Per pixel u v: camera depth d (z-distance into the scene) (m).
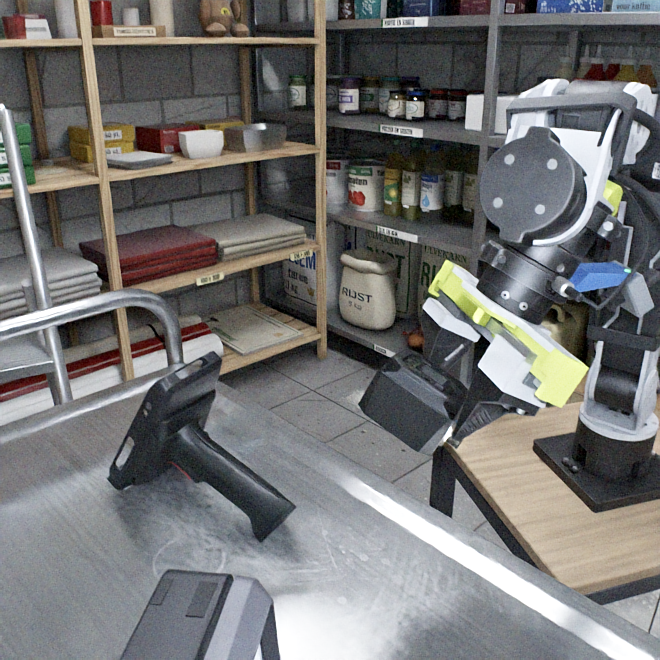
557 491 0.797
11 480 0.712
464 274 0.541
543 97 0.427
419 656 0.505
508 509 0.766
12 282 1.889
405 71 2.735
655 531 0.726
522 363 0.430
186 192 2.668
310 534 0.636
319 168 2.448
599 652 0.505
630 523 0.740
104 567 0.593
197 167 2.093
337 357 2.787
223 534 0.636
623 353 0.732
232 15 2.284
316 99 2.358
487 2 1.873
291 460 0.751
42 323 0.811
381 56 2.808
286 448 0.772
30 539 0.626
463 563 0.598
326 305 2.687
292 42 2.194
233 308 2.983
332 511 0.668
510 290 0.464
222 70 2.610
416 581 0.579
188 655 0.328
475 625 0.532
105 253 1.992
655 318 0.690
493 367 0.451
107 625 0.531
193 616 0.351
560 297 0.465
